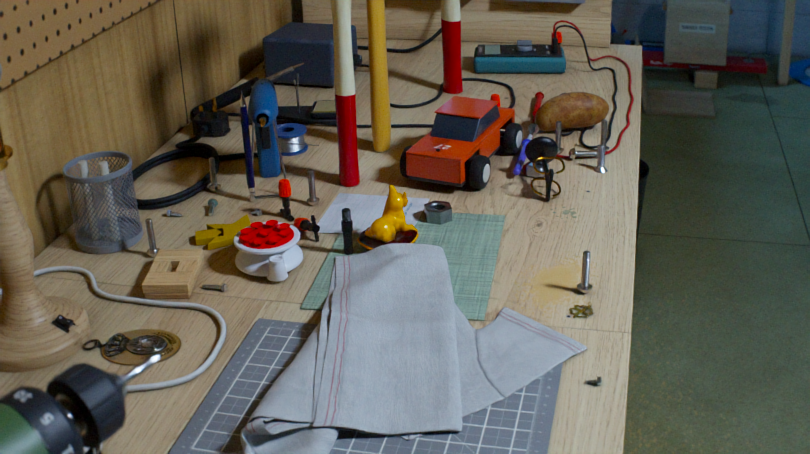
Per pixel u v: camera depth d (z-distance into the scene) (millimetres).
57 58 1119
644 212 3178
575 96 1367
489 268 1041
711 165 3512
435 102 1527
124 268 1070
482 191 1222
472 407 819
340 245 1099
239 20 1655
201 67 1523
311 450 749
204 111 1486
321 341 883
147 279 1009
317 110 1461
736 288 2718
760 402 2236
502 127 1360
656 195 3293
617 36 4726
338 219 1161
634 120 1434
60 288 1032
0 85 972
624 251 1069
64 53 1133
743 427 2156
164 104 1410
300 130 1353
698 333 2519
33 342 895
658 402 2262
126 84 1293
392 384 845
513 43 1816
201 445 785
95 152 1127
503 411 816
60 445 450
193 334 944
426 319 937
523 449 770
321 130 1433
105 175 1063
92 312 985
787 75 4311
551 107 1369
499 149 1345
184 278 1009
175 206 1213
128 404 841
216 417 819
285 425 781
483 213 1166
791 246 2930
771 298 2659
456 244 1093
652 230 3061
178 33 1432
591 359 885
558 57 1629
